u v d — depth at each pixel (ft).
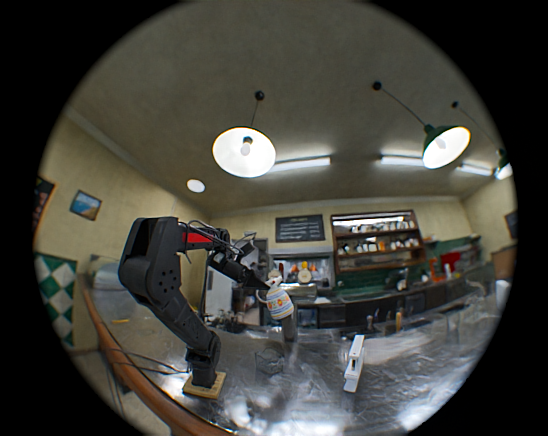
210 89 2.464
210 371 0.639
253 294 14.400
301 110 3.258
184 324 0.547
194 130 3.687
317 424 0.309
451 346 0.417
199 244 0.804
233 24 0.998
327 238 7.956
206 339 0.722
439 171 4.146
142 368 0.502
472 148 1.995
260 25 1.083
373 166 5.159
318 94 2.703
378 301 4.567
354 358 0.649
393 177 5.585
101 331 0.599
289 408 0.461
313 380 0.734
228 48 1.516
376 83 1.945
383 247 6.480
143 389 0.323
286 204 9.185
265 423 0.340
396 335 1.091
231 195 8.102
